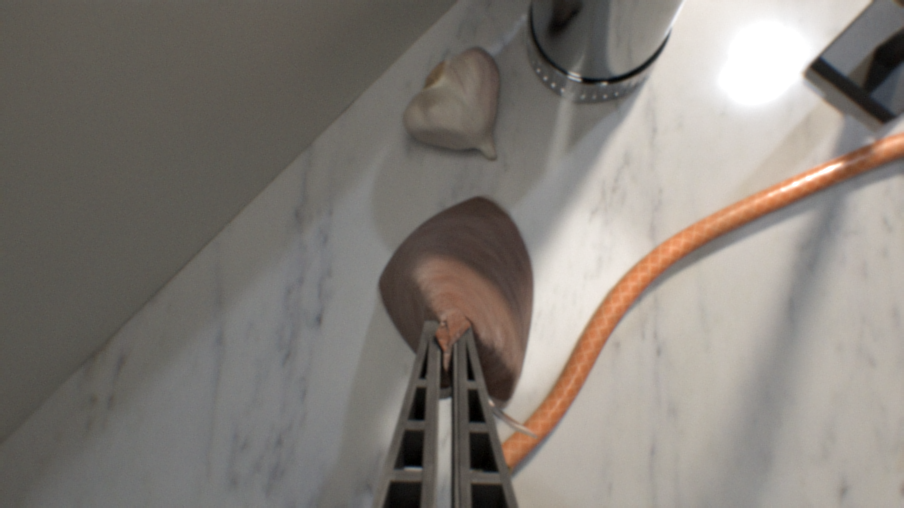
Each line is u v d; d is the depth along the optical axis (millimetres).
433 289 186
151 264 346
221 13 242
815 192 335
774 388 328
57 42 198
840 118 348
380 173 373
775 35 360
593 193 356
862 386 323
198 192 327
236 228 377
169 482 356
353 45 333
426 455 126
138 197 291
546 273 352
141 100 245
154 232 324
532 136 366
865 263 333
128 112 245
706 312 338
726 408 329
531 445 322
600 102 363
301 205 375
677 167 353
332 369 356
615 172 357
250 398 359
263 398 358
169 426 361
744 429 326
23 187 233
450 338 156
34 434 369
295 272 368
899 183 338
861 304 330
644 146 358
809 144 347
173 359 368
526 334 309
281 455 351
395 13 341
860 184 341
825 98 351
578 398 338
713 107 357
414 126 329
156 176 289
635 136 359
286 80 310
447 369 157
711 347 335
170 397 364
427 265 215
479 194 364
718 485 323
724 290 339
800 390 326
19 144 217
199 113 278
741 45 361
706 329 337
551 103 368
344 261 366
